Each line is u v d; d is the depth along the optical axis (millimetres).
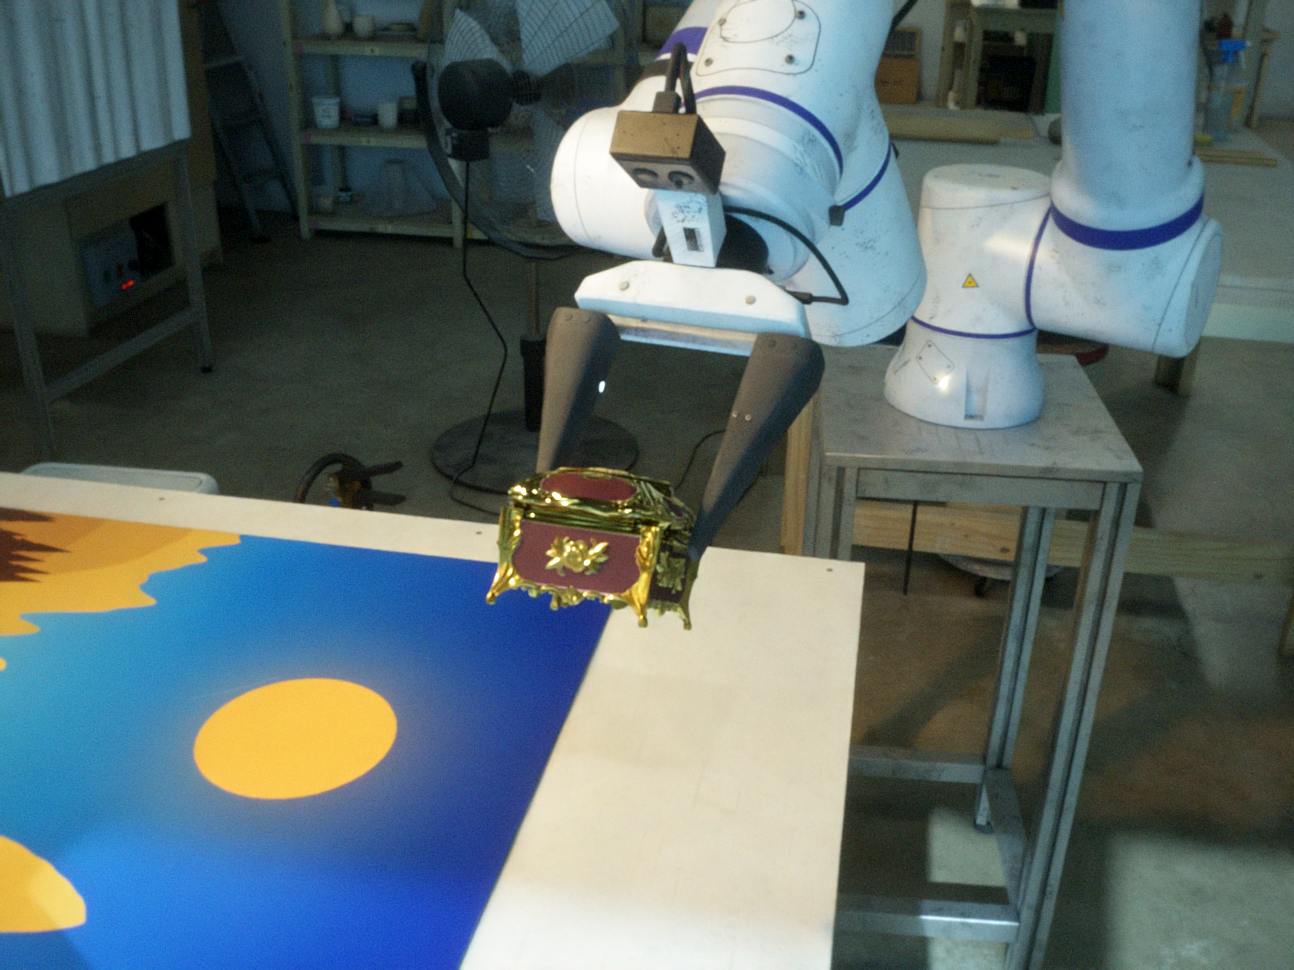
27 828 904
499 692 1069
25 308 3131
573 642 1141
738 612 1198
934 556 2980
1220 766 2279
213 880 862
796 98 669
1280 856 2065
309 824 916
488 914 844
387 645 1131
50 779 954
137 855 882
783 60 676
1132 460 1463
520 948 818
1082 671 1557
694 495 3253
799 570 1272
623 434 3557
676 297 651
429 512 3143
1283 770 2269
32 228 4135
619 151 585
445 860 885
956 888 1995
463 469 3329
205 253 4970
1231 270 2301
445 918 835
